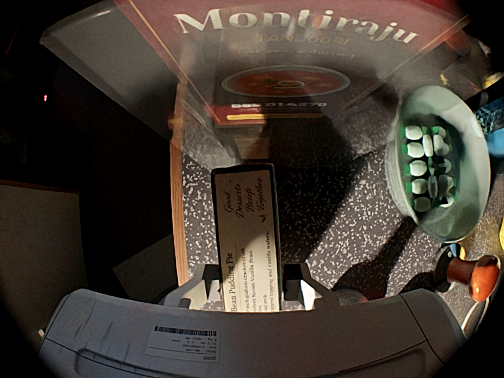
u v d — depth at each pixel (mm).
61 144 1221
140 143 1192
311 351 79
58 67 1294
